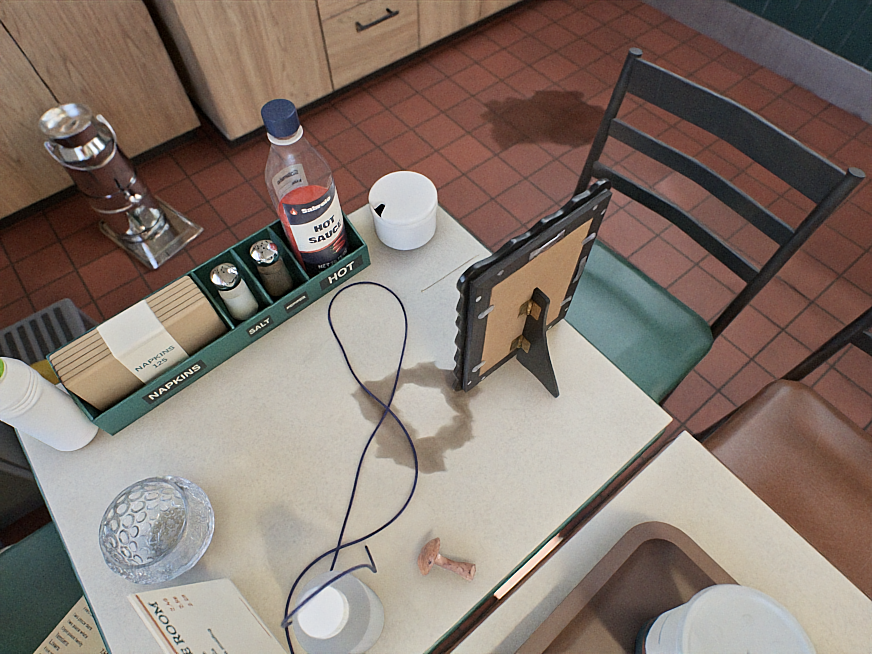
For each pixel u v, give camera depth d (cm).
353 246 73.8
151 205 169.4
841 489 82.8
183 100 176.3
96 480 58.9
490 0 213.1
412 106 205.8
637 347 96.0
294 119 52.9
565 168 187.7
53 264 168.9
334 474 59.0
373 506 57.2
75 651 75.1
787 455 85.7
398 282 72.0
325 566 54.2
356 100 208.0
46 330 132.2
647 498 57.2
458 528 55.9
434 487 58.1
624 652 49.9
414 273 72.7
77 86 154.0
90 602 52.9
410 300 70.5
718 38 223.4
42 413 53.3
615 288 102.6
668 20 232.9
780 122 198.5
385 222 69.7
